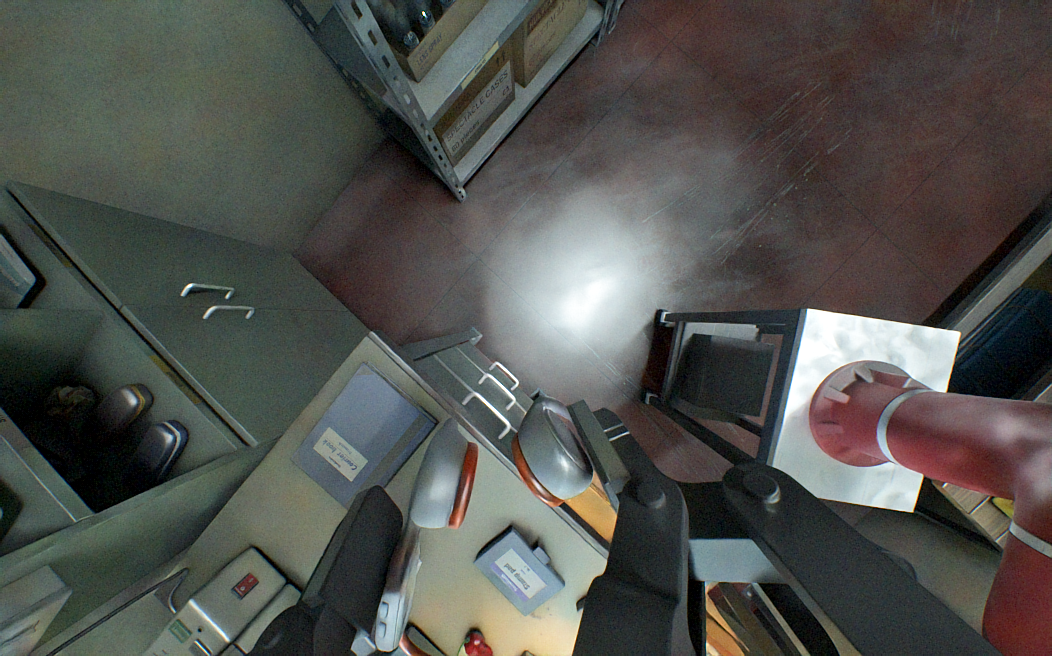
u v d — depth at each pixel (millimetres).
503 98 1018
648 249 1173
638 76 1134
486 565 428
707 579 55
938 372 505
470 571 447
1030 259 943
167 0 552
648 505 55
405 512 450
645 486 58
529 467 77
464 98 877
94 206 638
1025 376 905
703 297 1165
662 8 1110
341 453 436
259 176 948
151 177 732
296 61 799
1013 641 246
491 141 1093
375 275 1278
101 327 503
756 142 1112
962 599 830
